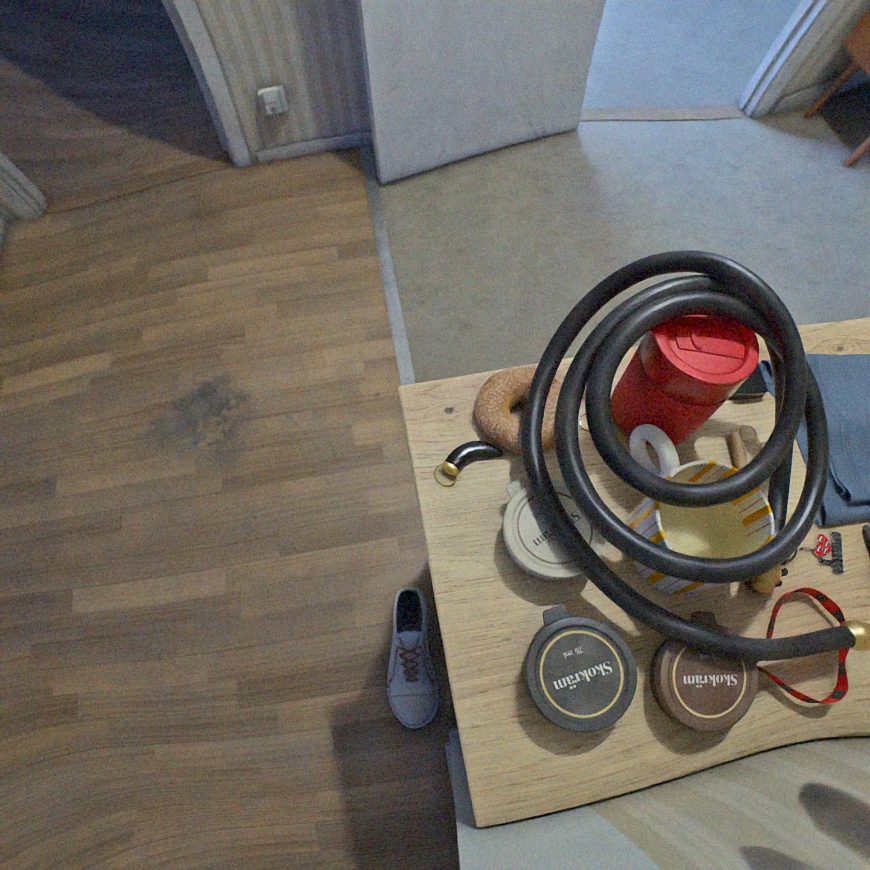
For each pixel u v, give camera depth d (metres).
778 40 1.760
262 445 1.323
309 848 0.953
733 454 0.458
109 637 1.131
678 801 0.311
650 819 0.291
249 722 1.060
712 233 1.599
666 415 0.411
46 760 1.022
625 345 0.365
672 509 0.438
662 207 1.646
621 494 0.452
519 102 1.616
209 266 1.578
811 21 1.676
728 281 0.365
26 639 1.125
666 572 0.343
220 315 1.497
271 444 1.323
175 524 1.241
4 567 1.198
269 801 0.992
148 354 1.449
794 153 1.786
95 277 1.588
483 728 0.380
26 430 1.361
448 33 1.303
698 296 0.362
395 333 1.453
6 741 1.042
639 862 0.237
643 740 0.372
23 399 1.405
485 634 0.408
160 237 1.645
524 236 1.595
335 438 1.326
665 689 0.360
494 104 1.589
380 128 1.508
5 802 1.003
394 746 1.039
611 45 2.116
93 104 2.017
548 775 0.365
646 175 1.714
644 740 0.372
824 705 0.374
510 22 1.340
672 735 0.373
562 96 1.653
